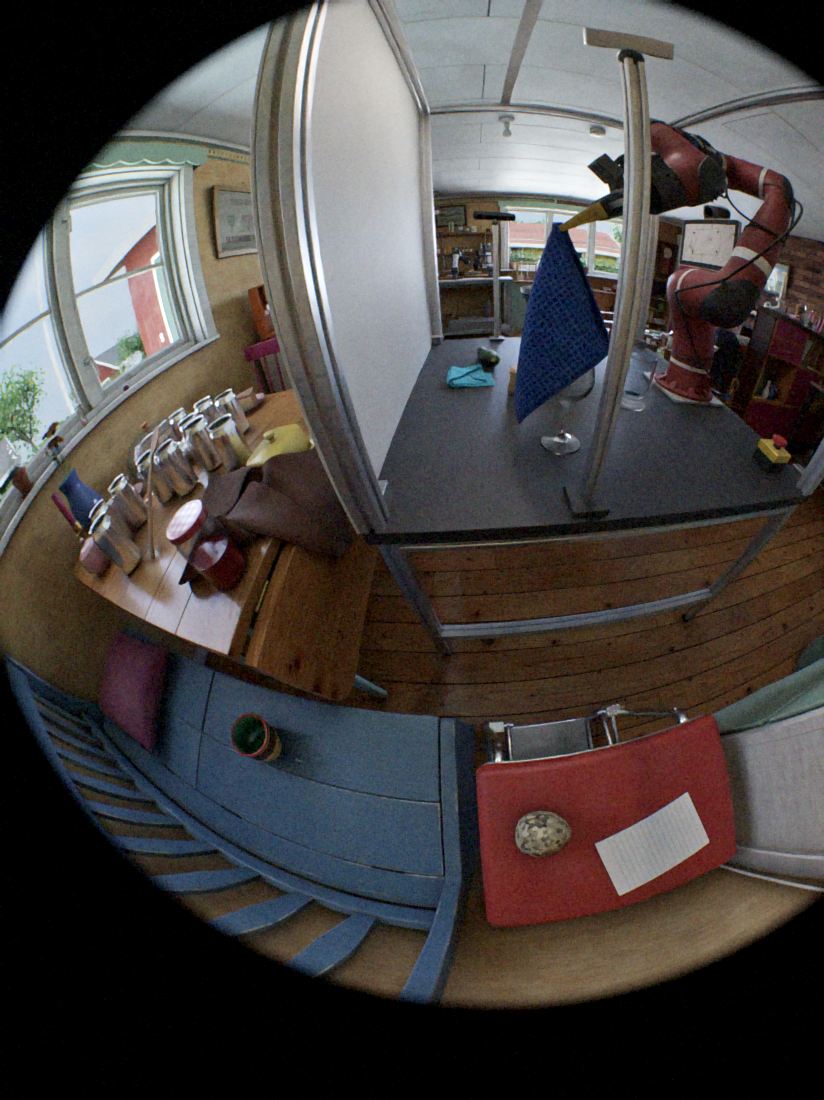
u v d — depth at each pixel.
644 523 0.438
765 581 1.000
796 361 1.222
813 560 1.025
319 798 0.263
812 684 0.241
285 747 0.323
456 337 3.856
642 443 0.576
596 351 0.394
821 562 1.003
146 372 0.547
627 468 0.514
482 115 0.772
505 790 0.228
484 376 0.797
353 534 0.586
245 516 0.339
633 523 0.436
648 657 0.853
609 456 0.541
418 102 0.360
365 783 0.306
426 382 0.819
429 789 0.313
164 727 0.234
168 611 0.233
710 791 0.176
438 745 0.378
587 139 0.995
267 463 0.387
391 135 0.316
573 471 0.508
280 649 0.292
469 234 3.092
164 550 0.310
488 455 0.545
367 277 0.400
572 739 0.637
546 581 1.114
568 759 0.257
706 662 0.797
